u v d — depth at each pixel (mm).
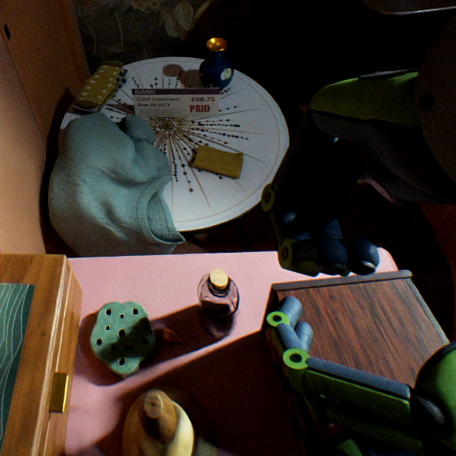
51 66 1271
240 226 1057
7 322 364
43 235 927
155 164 887
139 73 1213
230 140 961
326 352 294
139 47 1695
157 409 248
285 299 300
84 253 936
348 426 228
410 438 208
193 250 1251
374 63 1352
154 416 246
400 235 1174
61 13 1492
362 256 169
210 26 1608
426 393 204
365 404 216
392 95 116
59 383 337
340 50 1650
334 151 207
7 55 817
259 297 427
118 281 466
